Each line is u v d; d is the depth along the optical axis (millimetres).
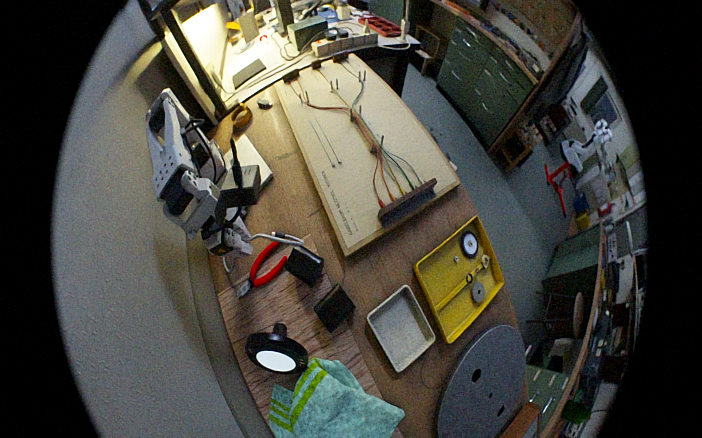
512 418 200
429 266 305
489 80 859
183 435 80
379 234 306
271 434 236
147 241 157
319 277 309
